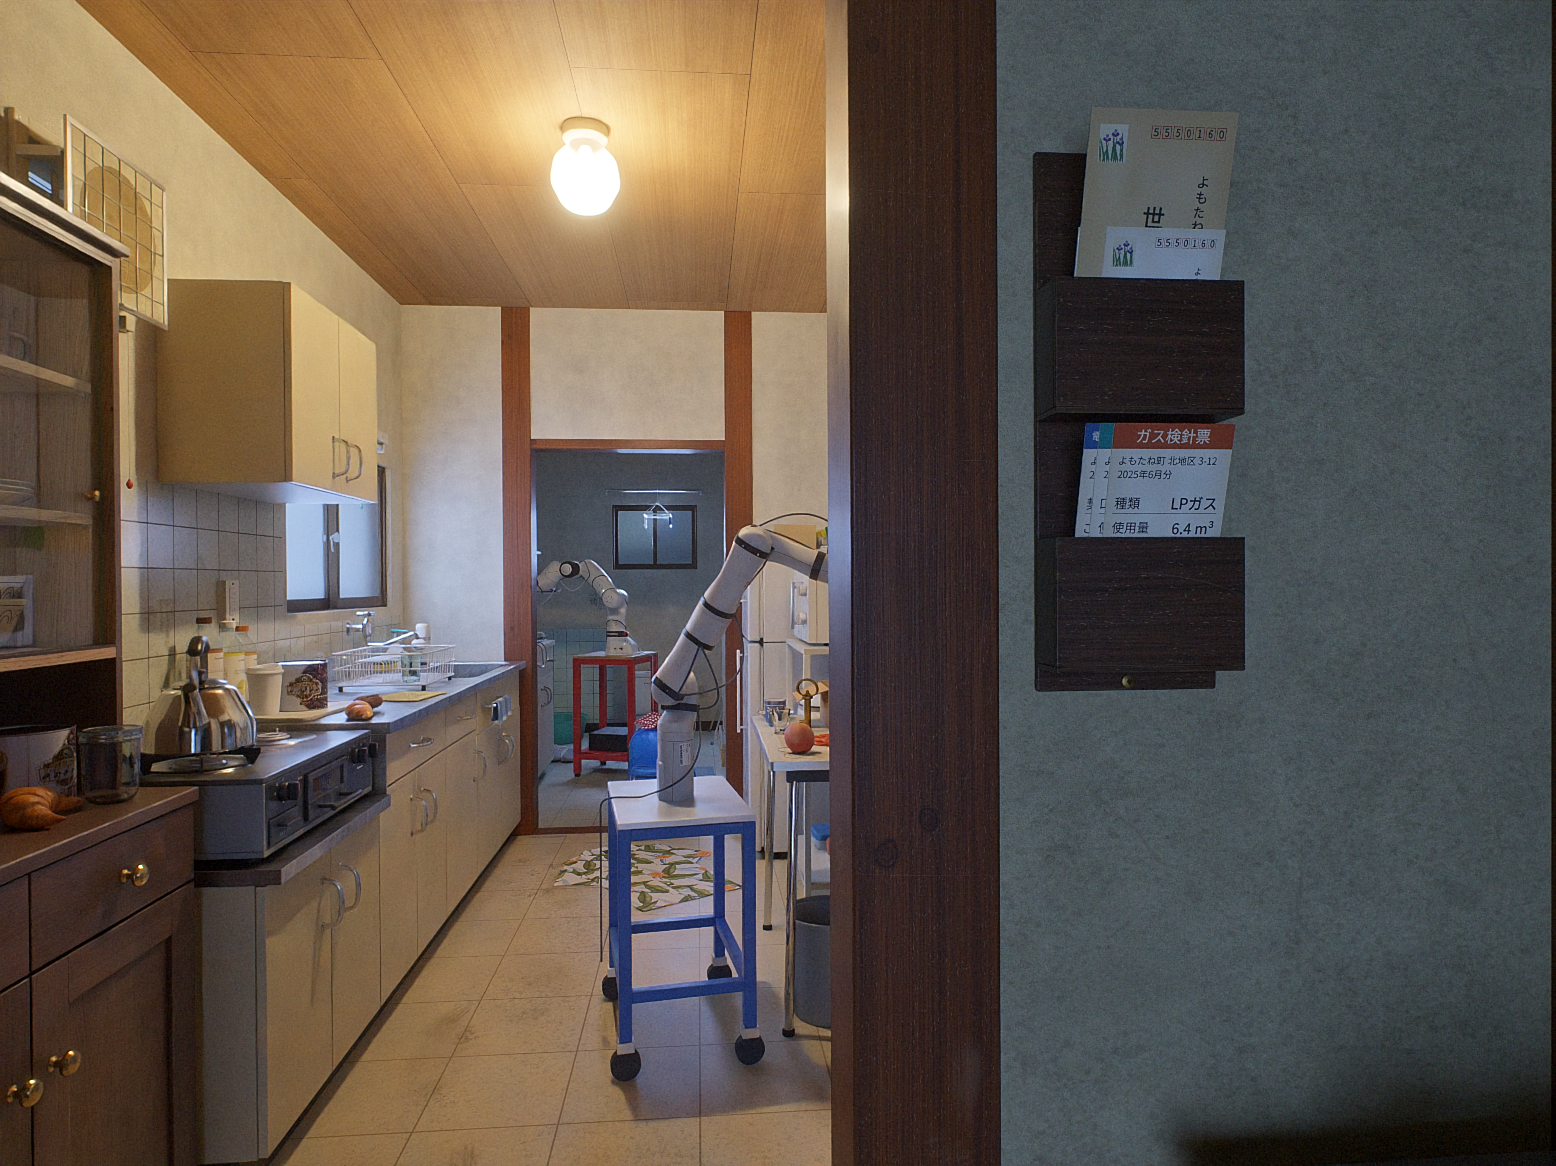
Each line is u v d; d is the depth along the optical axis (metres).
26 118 1.773
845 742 0.790
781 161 2.693
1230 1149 0.795
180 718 1.712
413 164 2.698
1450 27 0.806
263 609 2.747
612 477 6.922
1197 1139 0.793
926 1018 0.764
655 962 2.725
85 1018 1.339
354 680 3.031
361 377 2.708
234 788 1.681
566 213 3.062
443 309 4.068
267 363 2.236
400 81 2.253
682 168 2.734
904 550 0.759
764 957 2.756
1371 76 0.800
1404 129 0.803
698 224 3.162
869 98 0.754
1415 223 0.804
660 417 4.152
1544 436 0.816
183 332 2.219
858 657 0.757
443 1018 2.381
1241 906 0.795
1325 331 0.798
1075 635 0.729
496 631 4.097
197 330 2.222
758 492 4.192
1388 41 0.801
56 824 1.365
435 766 2.752
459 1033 2.301
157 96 2.230
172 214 2.291
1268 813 0.796
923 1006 0.763
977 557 0.765
